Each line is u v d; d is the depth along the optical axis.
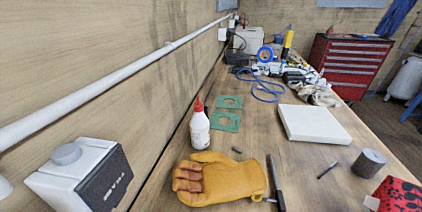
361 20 2.254
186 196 0.357
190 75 0.636
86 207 0.169
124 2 0.264
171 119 0.500
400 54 2.382
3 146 0.128
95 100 0.231
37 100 0.165
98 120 0.239
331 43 1.910
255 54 1.451
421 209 0.269
